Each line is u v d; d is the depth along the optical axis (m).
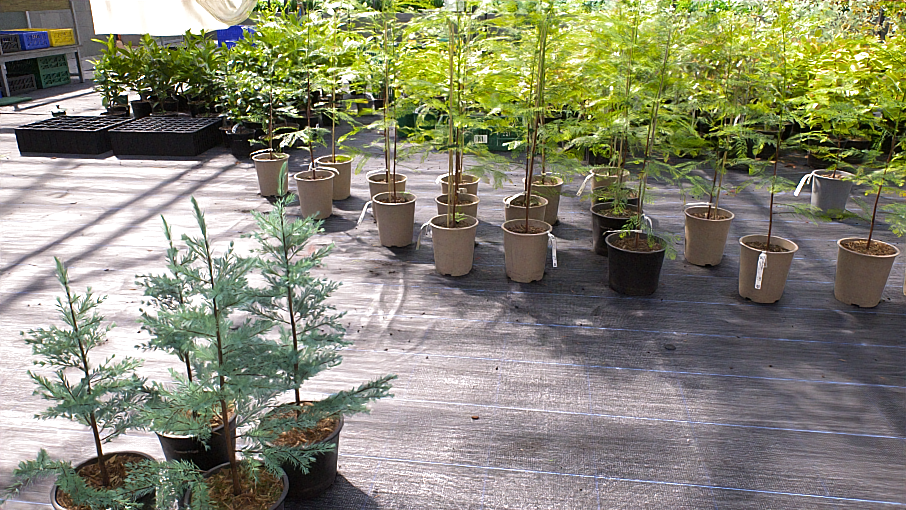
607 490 1.541
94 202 3.575
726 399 1.883
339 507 1.490
